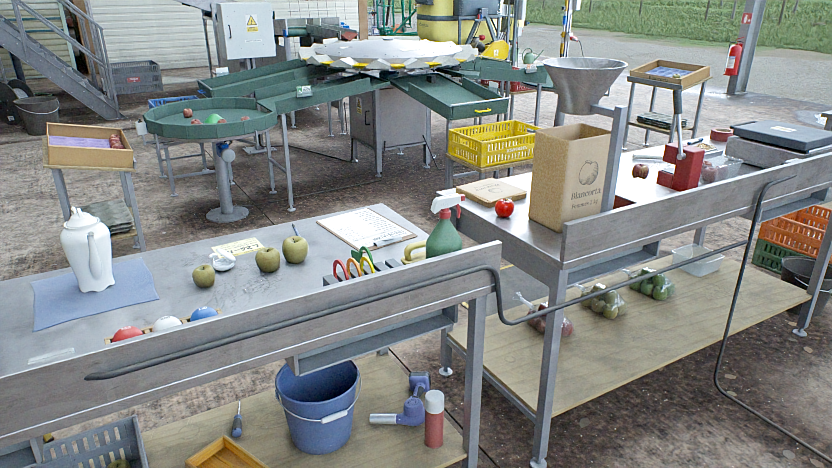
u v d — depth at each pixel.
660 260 3.317
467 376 1.886
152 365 1.248
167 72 10.905
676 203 2.034
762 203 2.325
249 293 1.669
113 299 1.639
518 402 2.268
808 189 2.473
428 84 4.875
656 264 3.272
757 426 2.454
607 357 2.488
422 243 1.778
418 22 10.441
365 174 5.473
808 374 2.768
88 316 1.560
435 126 7.151
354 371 2.035
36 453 1.311
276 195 4.964
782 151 2.592
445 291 1.629
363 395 2.266
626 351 2.527
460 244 1.686
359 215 2.188
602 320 2.750
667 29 18.853
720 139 3.136
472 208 2.263
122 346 1.221
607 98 8.684
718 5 26.425
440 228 1.657
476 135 4.301
